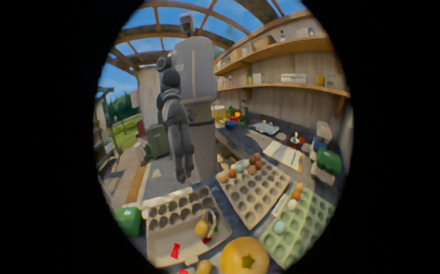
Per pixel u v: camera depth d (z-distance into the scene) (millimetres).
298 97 661
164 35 826
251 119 1308
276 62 774
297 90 652
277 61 759
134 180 1193
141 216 169
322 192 191
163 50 1273
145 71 1600
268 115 1075
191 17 372
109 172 1044
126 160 1721
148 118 1977
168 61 481
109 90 1139
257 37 865
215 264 115
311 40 270
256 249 98
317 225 101
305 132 639
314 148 345
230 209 279
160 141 1904
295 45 427
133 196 876
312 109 544
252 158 448
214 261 123
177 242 156
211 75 557
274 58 778
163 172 1567
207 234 163
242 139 732
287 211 198
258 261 68
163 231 159
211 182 404
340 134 285
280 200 243
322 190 198
